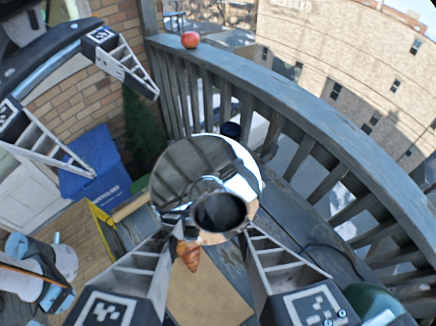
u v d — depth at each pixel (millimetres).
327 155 439
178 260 404
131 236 443
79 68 778
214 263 404
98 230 457
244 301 337
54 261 298
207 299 344
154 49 991
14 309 602
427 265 190
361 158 302
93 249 409
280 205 492
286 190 520
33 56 66
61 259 324
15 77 59
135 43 949
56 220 450
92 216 478
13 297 671
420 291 198
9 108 57
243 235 89
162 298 57
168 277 72
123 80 119
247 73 500
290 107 399
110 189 1002
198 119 1004
